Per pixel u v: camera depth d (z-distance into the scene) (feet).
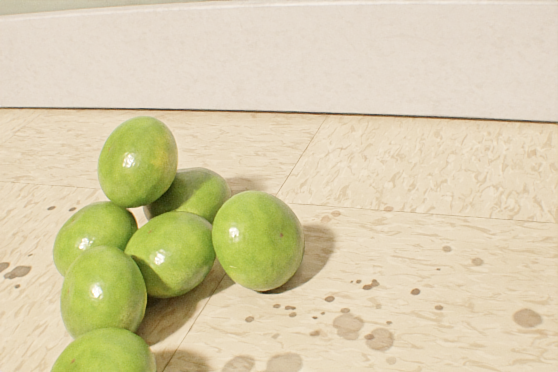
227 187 1.571
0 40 2.296
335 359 1.230
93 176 1.936
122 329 1.147
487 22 1.734
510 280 1.338
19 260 1.631
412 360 1.201
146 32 2.089
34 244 1.681
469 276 1.366
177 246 1.343
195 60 2.084
